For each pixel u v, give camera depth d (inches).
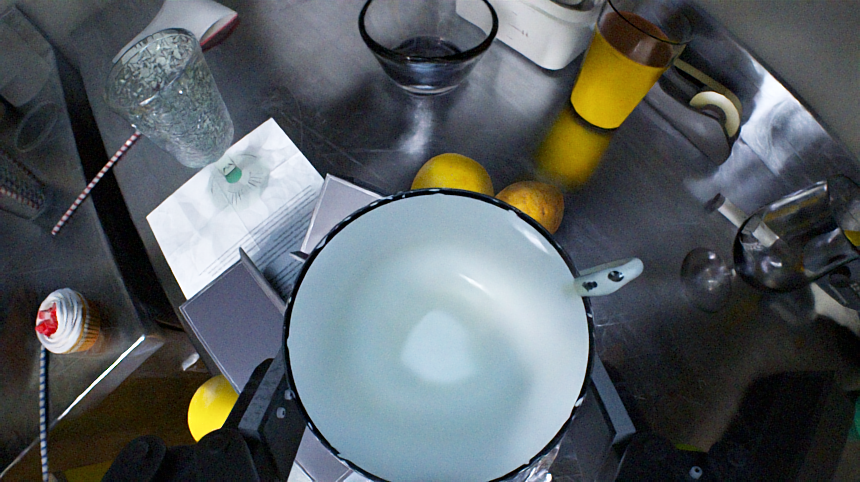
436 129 15.17
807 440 8.97
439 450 3.87
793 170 14.06
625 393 3.52
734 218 13.78
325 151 14.77
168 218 13.77
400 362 4.94
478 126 15.26
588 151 15.04
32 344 11.77
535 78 16.28
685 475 2.49
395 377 4.86
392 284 4.94
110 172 18.41
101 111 15.80
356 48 16.71
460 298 5.02
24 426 10.59
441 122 15.29
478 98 15.76
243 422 3.02
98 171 16.71
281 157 14.67
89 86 16.50
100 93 16.26
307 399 3.66
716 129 13.87
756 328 12.65
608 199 14.34
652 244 13.76
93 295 12.63
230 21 17.61
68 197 14.11
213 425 8.76
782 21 10.96
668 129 15.68
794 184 14.40
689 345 12.47
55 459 12.70
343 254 3.91
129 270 14.13
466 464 3.65
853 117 10.56
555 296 3.83
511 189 11.43
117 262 13.44
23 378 11.25
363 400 4.24
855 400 11.40
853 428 10.98
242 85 16.01
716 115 13.61
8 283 12.60
